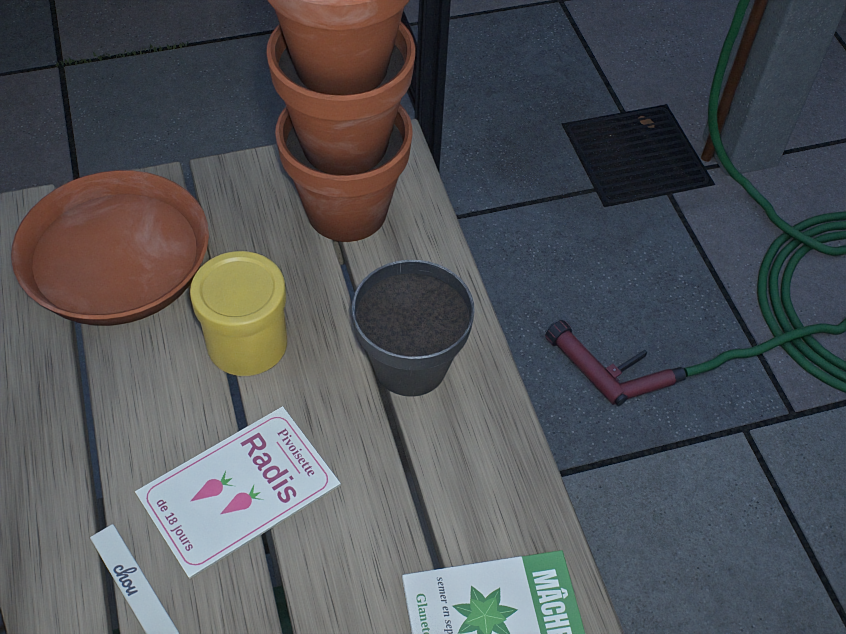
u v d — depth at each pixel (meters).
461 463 0.801
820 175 2.174
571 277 1.999
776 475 1.768
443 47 1.833
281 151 0.845
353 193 0.844
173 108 2.230
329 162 0.839
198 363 0.845
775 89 1.987
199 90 2.264
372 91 0.767
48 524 0.762
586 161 2.171
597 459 1.776
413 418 0.822
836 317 1.963
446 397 0.834
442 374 0.815
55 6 2.413
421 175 0.971
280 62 0.809
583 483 1.748
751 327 1.944
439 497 0.784
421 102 1.925
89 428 1.780
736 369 1.889
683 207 2.111
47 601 0.729
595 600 0.741
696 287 1.994
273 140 2.185
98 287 0.880
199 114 2.222
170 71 2.296
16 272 0.863
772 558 1.682
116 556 0.745
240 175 0.964
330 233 0.912
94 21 2.382
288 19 0.729
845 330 1.937
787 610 1.633
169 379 0.836
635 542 1.690
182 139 2.179
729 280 2.006
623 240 2.056
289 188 0.957
